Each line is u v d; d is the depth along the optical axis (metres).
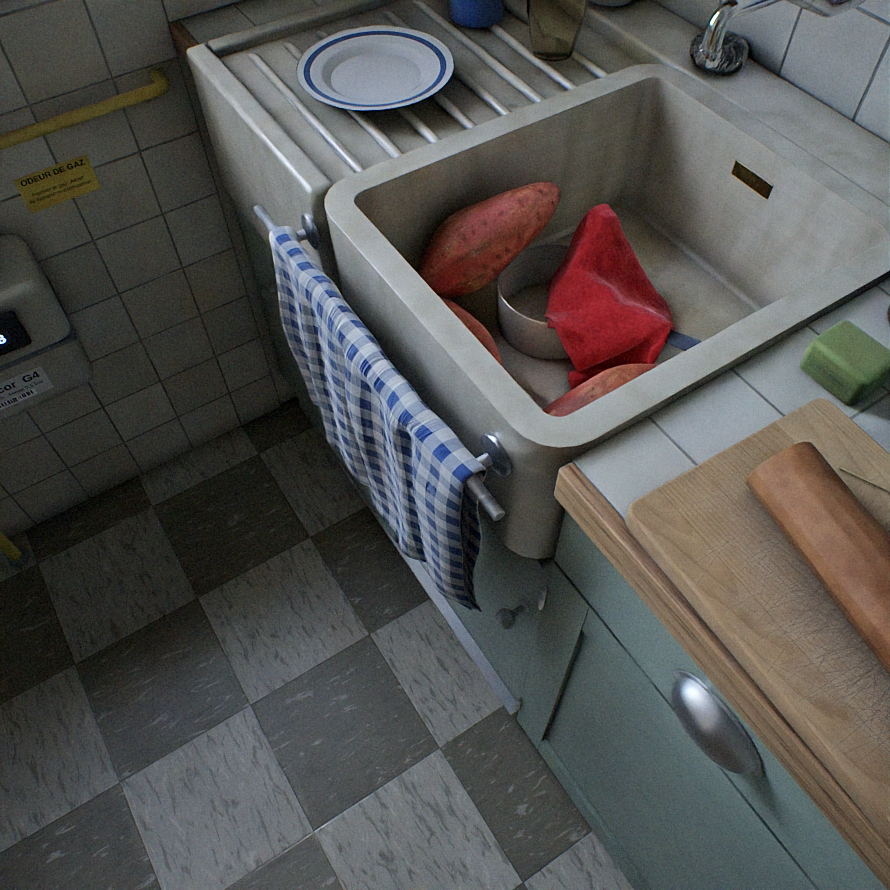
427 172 0.882
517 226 0.898
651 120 1.016
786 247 0.923
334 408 0.958
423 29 1.080
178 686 1.438
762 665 0.532
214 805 1.319
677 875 0.963
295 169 0.873
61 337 1.158
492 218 0.898
